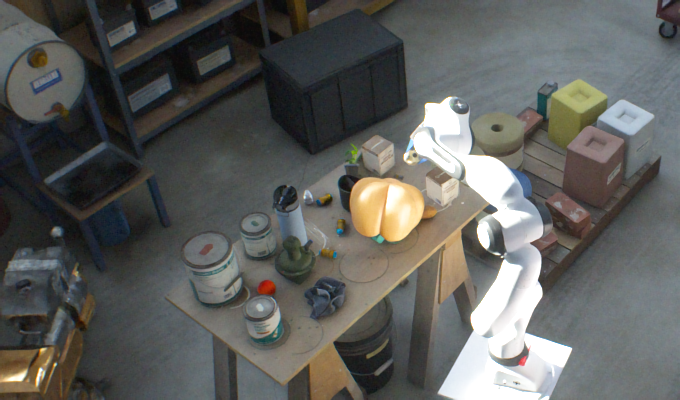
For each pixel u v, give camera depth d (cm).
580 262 422.3
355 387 327.5
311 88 440.3
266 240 312.2
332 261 317.4
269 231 311.7
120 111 437.6
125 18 426.3
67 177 398.1
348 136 475.3
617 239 433.6
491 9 567.3
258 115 486.0
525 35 548.9
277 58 451.7
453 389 304.4
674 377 379.4
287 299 304.7
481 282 411.2
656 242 433.4
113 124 456.2
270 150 466.8
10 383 309.0
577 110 437.9
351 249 321.8
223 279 294.5
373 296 307.4
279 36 537.8
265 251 314.7
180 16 452.1
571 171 425.5
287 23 509.0
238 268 302.9
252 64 495.9
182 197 440.2
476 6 569.0
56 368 330.5
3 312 325.4
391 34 470.1
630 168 441.4
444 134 282.6
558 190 437.8
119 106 435.0
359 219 310.6
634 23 563.5
